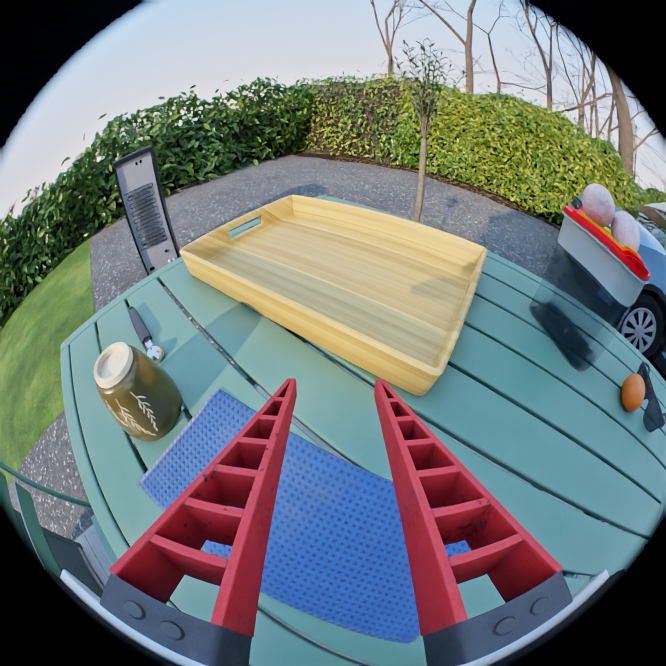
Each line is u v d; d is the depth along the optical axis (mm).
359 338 252
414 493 51
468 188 3759
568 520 131
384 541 162
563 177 2422
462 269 428
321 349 316
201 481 50
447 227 2359
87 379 262
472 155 3511
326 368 293
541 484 176
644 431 156
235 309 364
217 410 248
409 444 70
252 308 357
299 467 212
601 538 83
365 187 3263
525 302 379
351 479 204
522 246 2223
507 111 2432
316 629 98
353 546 160
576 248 233
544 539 127
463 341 319
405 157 4324
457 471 56
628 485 113
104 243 2631
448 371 287
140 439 207
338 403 262
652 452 117
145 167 1143
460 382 275
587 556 76
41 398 881
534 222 2930
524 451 206
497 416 241
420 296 371
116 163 962
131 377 184
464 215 2677
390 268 422
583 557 79
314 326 286
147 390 198
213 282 384
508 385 267
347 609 114
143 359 207
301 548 158
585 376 262
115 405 173
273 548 156
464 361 296
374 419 249
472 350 308
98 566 325
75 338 322
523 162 2918
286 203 564
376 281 396
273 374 287
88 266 2161
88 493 148
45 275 2338
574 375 266
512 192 3511
